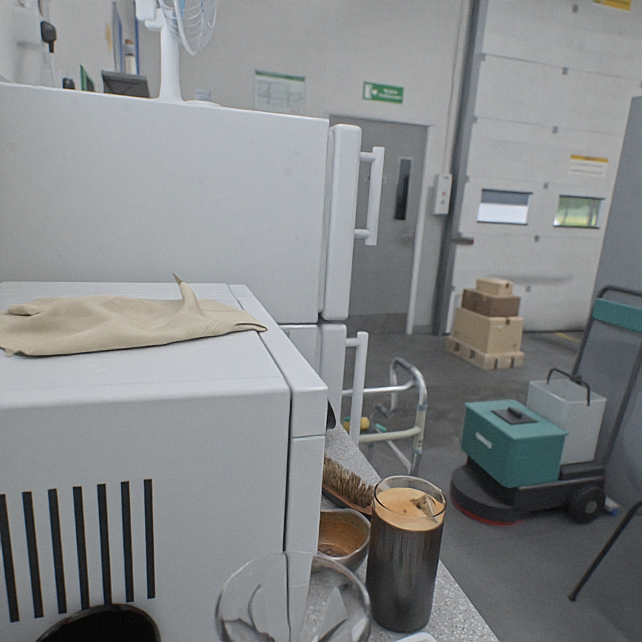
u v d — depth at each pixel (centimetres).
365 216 465.1
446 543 196.3
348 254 92.2
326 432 89.2
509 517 206.9
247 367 41.7
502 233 501.1
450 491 225.9
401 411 318.7
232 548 40.1
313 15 405.7
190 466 37.2
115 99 74.8
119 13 315.6
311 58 413.7
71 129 74.1
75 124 74.1
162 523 37.7
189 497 37.8
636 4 489.8
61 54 141.6
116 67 281.0
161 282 83.6
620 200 227.6
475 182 477.4
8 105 71.1
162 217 81.0
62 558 36.0
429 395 348.7
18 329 44.6
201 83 394.3
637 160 219.0
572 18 463.4
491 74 454.0
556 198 509.3
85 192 76.8
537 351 476.9
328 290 93.1
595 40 476.3
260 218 85.8
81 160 75.6
